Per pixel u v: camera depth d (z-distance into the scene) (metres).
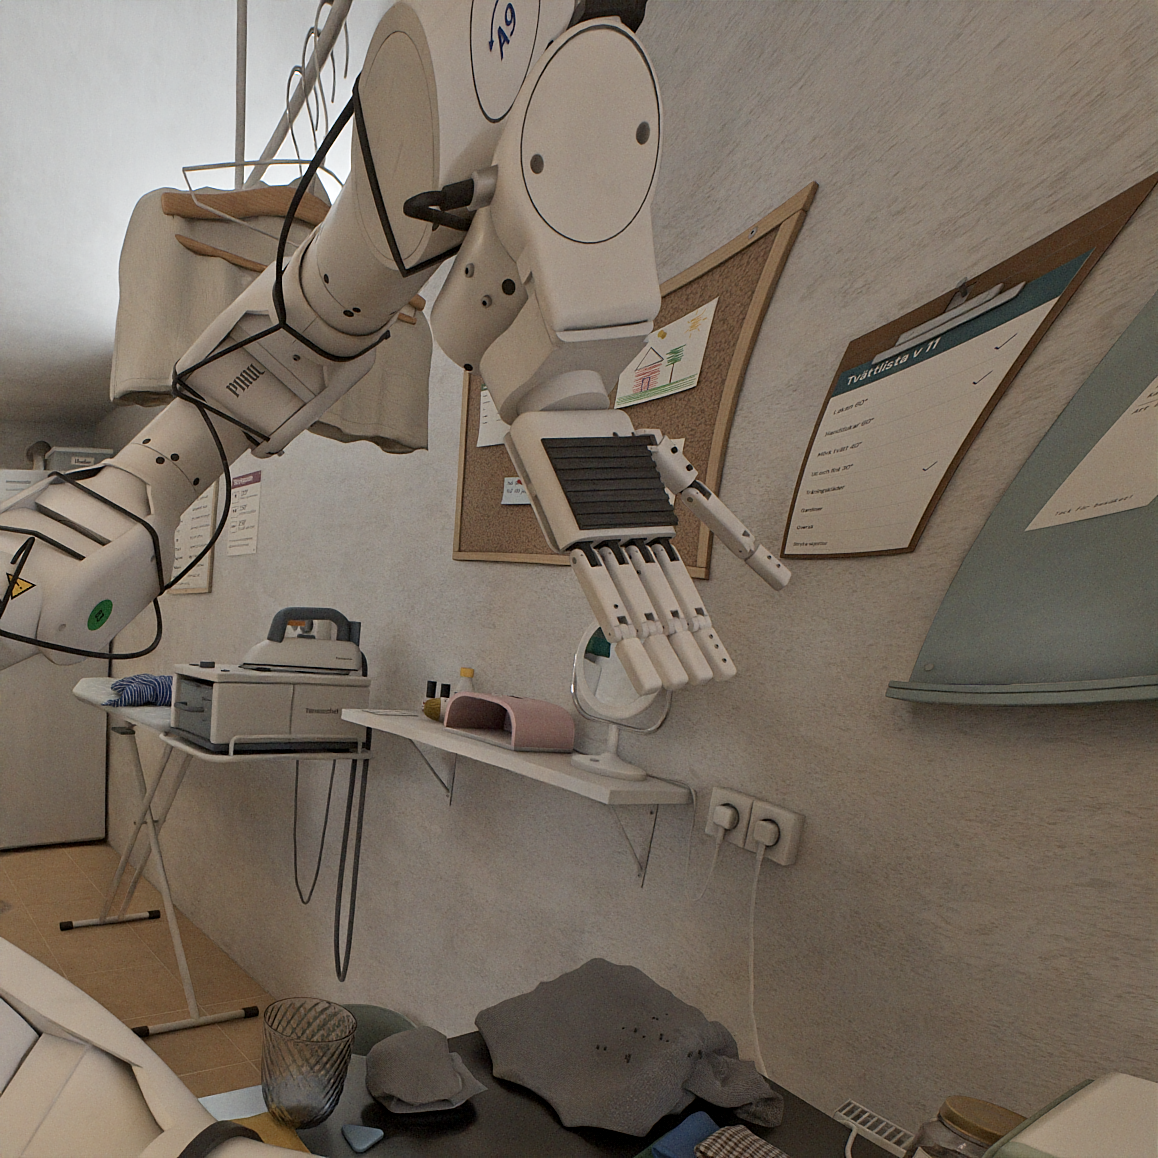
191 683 1.571
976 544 0.699
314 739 1.620
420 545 1.577
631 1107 0.697
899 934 0.821
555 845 1.399
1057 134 0.691
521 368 0.330
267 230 0.821
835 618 0.829
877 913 0.846
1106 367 0.648
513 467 1.269
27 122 1.343
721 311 0.877
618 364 0.328
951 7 0.750
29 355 2.398
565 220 0.290
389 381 0.998
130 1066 0.246
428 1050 0.738
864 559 0.787
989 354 0.697
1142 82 0.666
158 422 0.582
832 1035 0.924
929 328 0.723
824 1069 0.939
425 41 0.293
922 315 0.732
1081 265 0.666
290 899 2.328
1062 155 0.687
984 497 0.702
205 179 1.416
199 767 2.792
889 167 0.766
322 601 1.954
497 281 0.318
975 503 0.707
